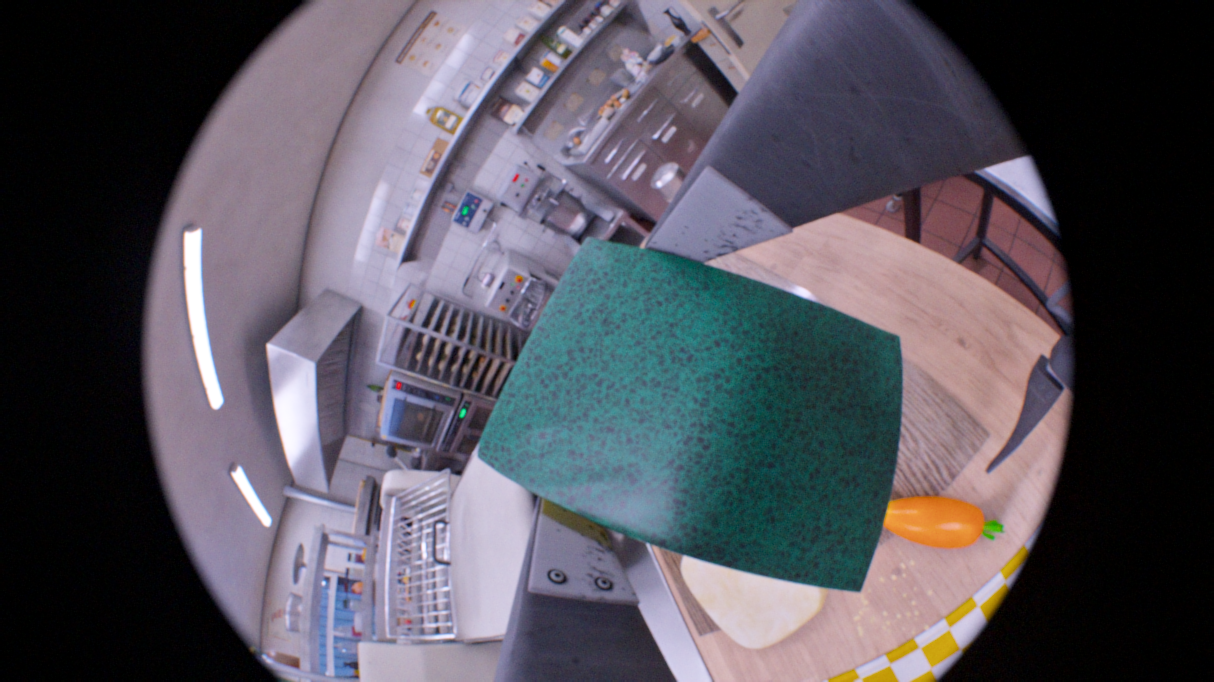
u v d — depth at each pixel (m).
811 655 0.131
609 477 0.053
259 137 0.500
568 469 0.055
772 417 0.053
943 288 0.156
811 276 0.288
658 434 0.055
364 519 2.089
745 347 0.059
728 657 0.185
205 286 0.533
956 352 0.139
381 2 0.527
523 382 0.064
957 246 0.539
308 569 0.622
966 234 0.502
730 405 0.055
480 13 1.002
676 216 0.056
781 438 0.051
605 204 2.087
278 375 1.209
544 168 1.870
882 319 0.208
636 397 0.059
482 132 1.627
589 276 0.072
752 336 0.060
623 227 2.350
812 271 0.288
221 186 0.413
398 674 0.249
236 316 0.878
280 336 1.187
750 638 0.163
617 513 0.050
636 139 1.496
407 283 2.112
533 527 0.054
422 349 2.028
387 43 0.892
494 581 0.370
